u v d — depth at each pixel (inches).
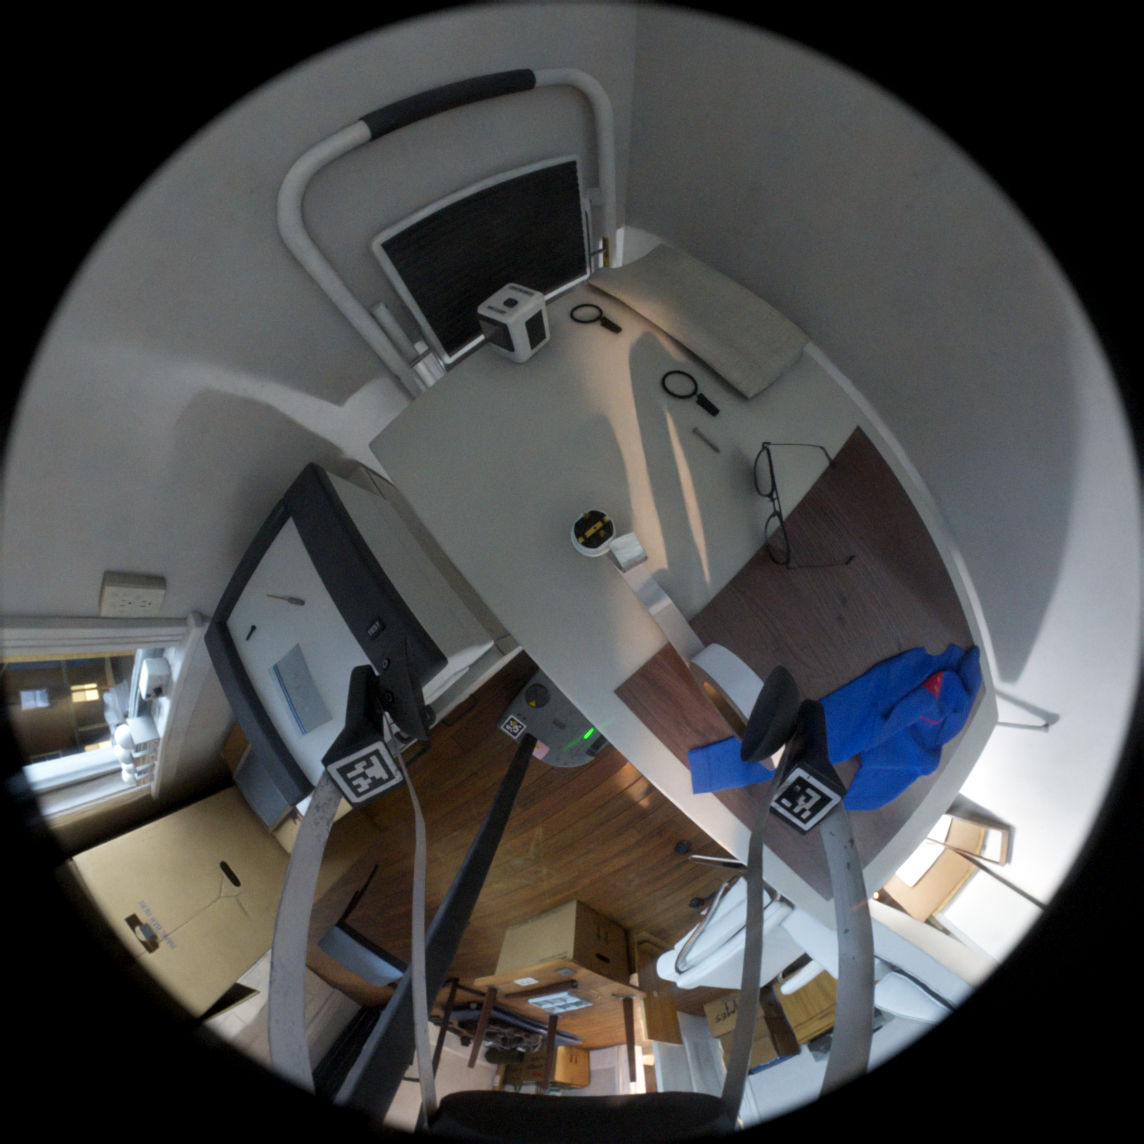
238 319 6.17
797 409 12.61
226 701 22.50
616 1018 31.40
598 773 39.36
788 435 12.53
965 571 11.44
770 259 10.49
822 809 2.35
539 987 21.97
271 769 10.04
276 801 22.64
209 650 10.82
